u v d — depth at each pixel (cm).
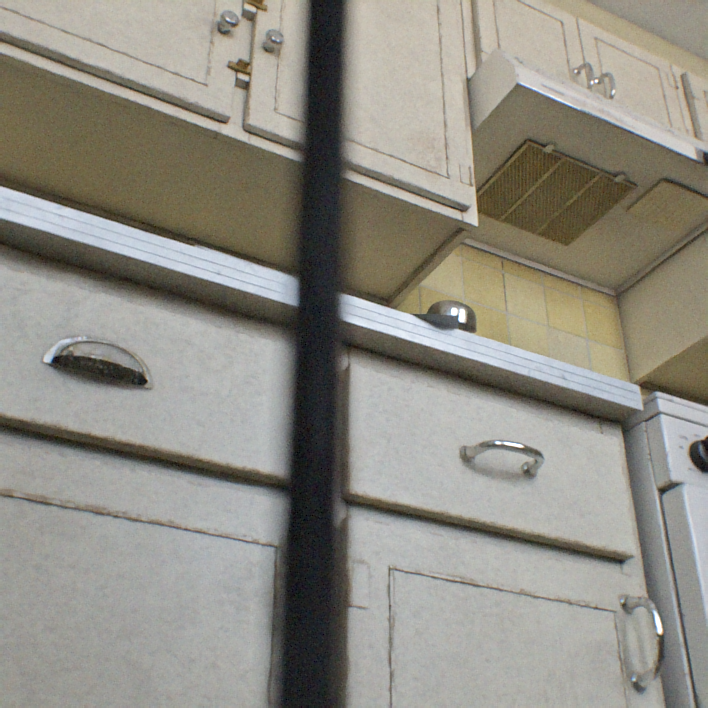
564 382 118.2
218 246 181.8
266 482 96.8
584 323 223.7
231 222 175.9
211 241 180.5
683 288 214.1
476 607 99.1
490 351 114.6
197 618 84.6
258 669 85.1
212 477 94.2
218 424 94.9
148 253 97.9
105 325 94.1
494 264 218.3
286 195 169.6
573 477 114.4
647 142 192.0
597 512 113.6
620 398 121.7
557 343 216.2
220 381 97.4
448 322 112.7
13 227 93.3
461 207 173.4
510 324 211.4
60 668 77.4
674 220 210.3
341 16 12.2
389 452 103.2
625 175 199.1
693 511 114.3
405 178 168.2
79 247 95.9
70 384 89.4
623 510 115.8
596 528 112.3
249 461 94.6
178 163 163.0
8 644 76.4
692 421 124.4
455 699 92.9
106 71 147.5
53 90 149.5
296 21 174.4
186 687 81.4
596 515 113.3
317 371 9.3
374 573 95.3
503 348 116.0
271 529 92.2
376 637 92.1
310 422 9.0
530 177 199.9
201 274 99.8
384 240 180.0
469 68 196.9
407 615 94.8
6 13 143.1
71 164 163.3
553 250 221.1
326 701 7.8
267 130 157.8
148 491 88.1
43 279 93.3
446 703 92.3
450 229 177.2
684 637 109.9
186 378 95.7
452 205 173.0
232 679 83.6
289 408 9.2
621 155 195.1
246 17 171.0
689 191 203.1
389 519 101.7
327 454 8.9
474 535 106.0
